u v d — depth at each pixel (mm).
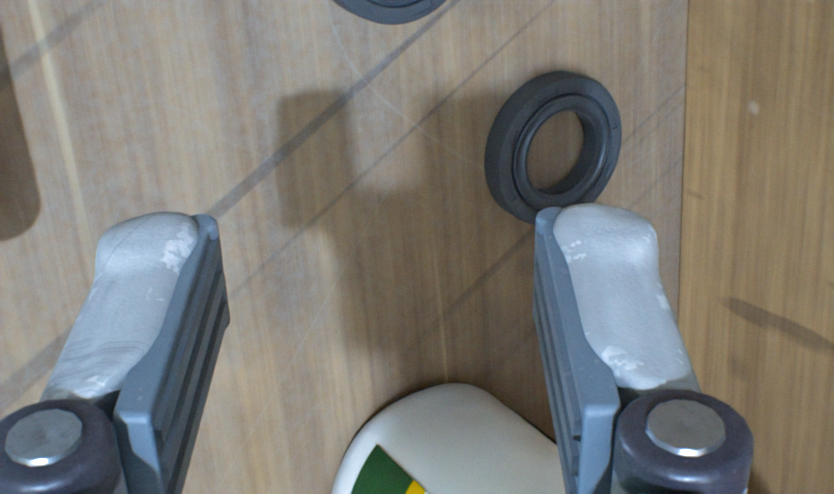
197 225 138
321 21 249
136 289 126
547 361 133
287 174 257
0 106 220
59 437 106
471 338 304
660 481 102
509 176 282
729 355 329
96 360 117
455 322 299
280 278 266
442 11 264
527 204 291
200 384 131
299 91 252
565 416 118
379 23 249
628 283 125
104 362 116
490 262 298
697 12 300
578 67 291
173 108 238
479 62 274
